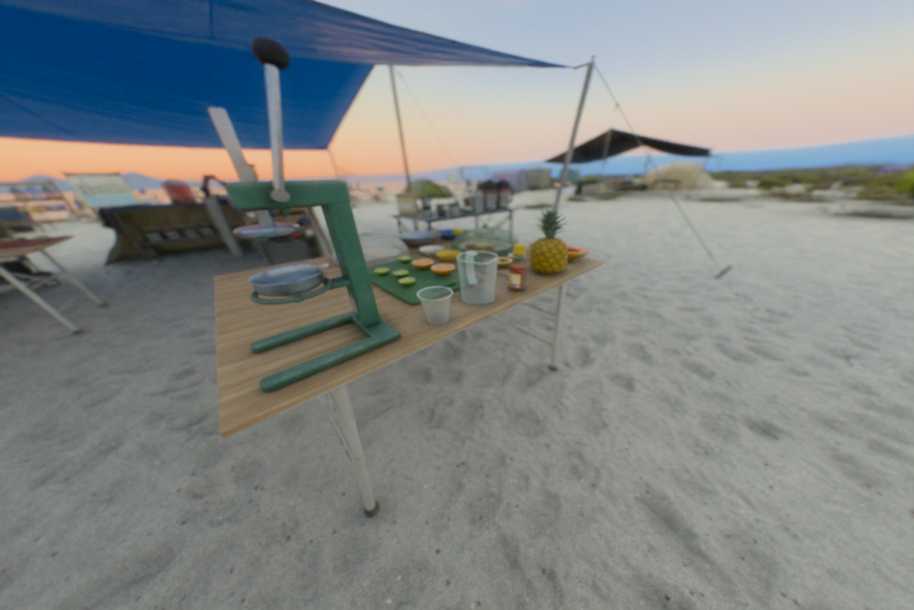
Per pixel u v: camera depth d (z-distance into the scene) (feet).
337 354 1.549
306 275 1.609
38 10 3.773
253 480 2.727
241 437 3.200
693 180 47.658
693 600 1.877
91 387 4.089
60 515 2.481
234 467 2.859
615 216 19.691
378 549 2.186
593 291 6.967
